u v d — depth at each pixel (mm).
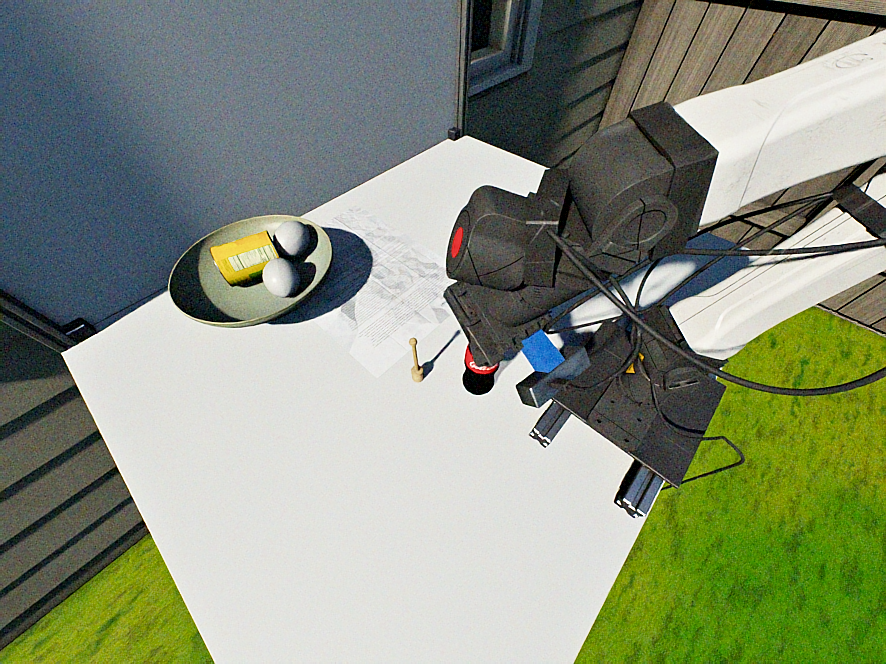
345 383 536
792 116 165
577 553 401
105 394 529
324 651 353
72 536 946
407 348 574
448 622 365
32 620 1022
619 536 411
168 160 558
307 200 788
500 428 491
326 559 400
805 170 187
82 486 880
